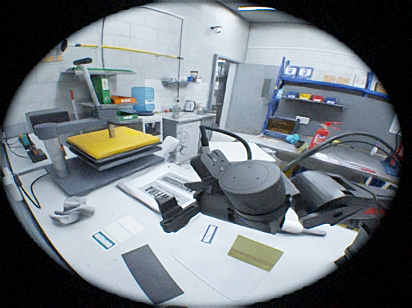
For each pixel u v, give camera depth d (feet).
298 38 10.247
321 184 0.607
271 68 11.654
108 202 2.296
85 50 4.830
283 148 5.272
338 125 5.872
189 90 9.726
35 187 2.392
